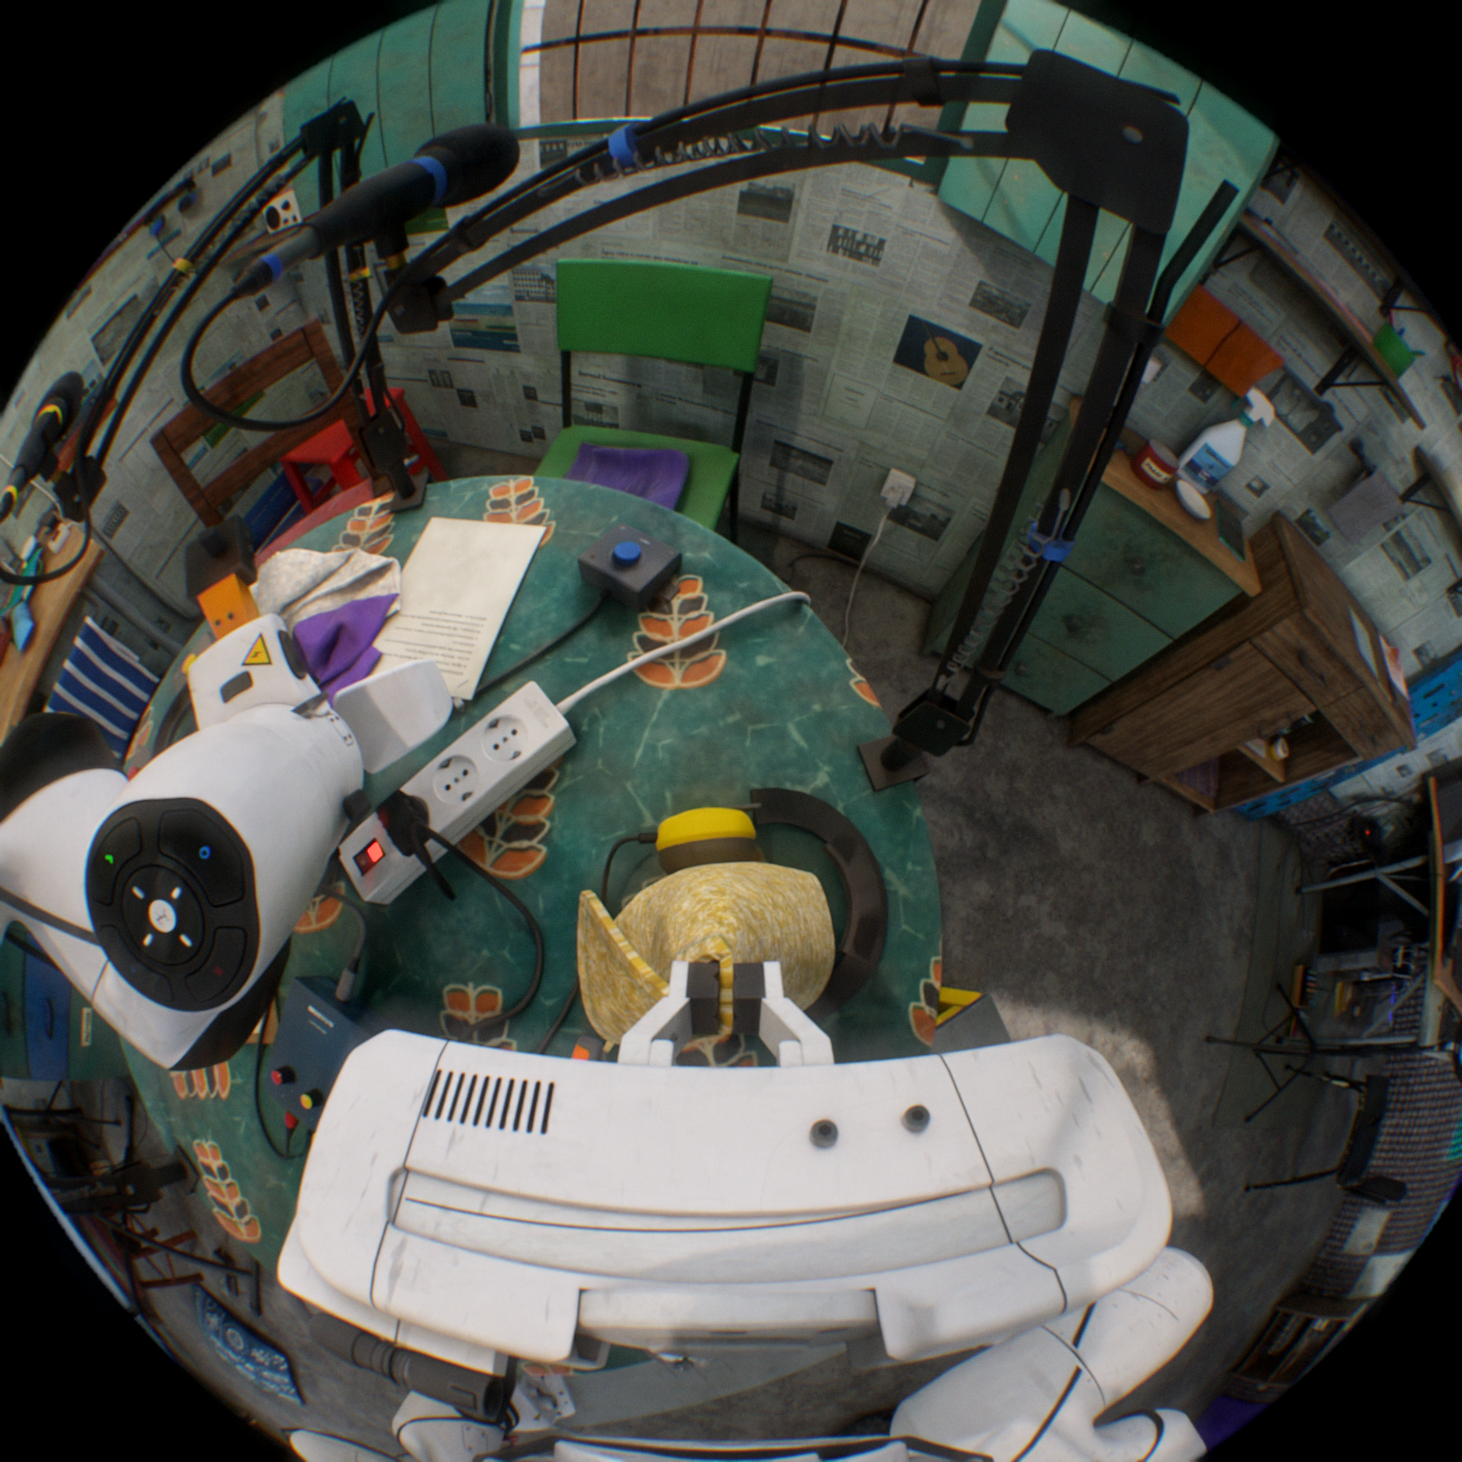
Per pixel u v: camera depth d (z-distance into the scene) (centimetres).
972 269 60.3
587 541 51.3
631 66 35.4
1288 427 50.3
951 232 55.2
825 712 48.6
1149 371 55.3
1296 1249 83.0
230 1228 23.0
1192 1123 107.2
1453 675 48.5
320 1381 44.1
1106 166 5.6
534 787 43.3
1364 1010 125.8
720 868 30.5
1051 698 128.6
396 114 28.4
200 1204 61.5
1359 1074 115.4
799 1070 11.4
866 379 91.5
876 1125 9.8
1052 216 37.5
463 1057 10.7
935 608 141.5
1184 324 45.1
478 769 39.1
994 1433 11.0
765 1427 68.3
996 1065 11.0
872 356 85.8
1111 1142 8.2
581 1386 33.6
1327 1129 105.9
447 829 37.7
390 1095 9.2
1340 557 62.0
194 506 58.8
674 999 14.4
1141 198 5.9
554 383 115.6
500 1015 36.8
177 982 8.9
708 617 50.1
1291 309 30.8
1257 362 41.7
